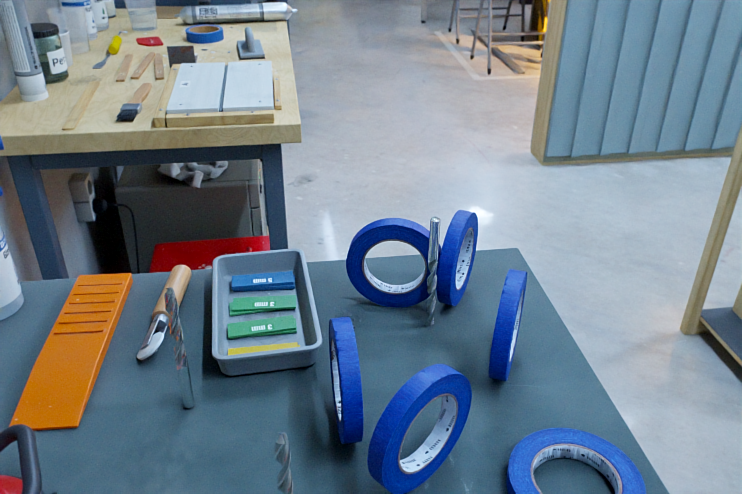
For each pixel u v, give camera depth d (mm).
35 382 742
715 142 3344
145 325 845
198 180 1898
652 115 3236
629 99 3176
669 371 2069
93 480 645
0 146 781
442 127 3744
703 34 3063
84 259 1911
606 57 3053
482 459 670
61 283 921
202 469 657
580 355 804
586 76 3069
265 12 1972
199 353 801
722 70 3168
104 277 909
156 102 1409
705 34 3065
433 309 830
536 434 673
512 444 687
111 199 2253
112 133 1275
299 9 6130
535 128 3375
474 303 890
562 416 720
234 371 759
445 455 657
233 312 857
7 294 843
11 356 794
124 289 886
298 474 653
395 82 4400
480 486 643
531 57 4906
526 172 3261
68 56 1600
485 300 896
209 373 772
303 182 3147
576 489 641
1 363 784
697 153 3407
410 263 971
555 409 729
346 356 624
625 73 3106
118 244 2304
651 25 3007
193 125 1297
